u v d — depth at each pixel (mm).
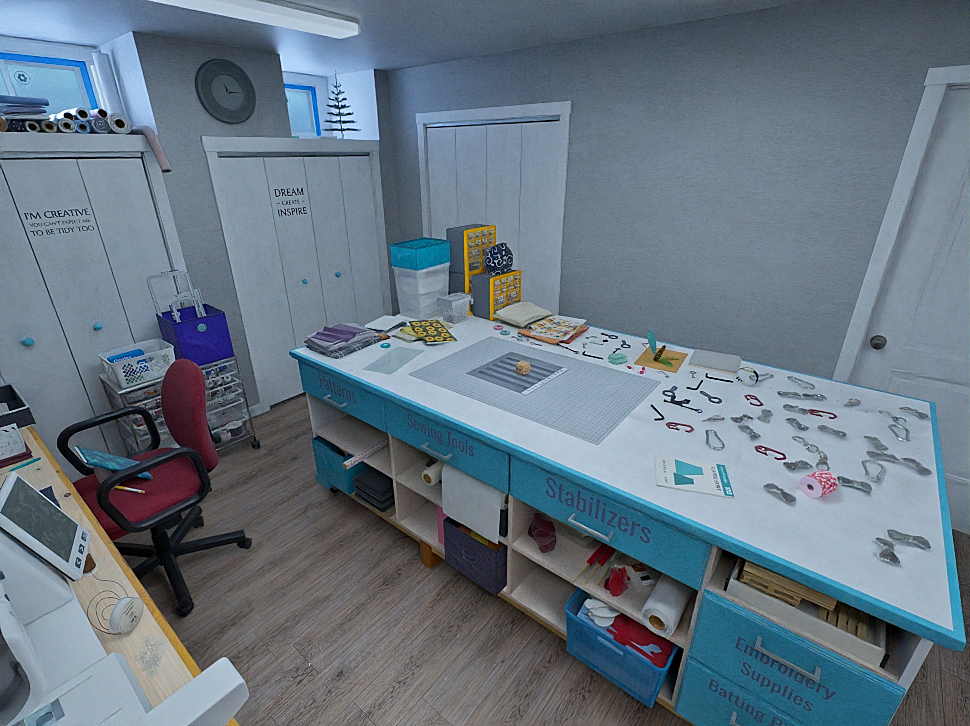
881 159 2109
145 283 2829
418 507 2381
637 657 1451
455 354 2311
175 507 1899
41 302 2488
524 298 3601
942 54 1901
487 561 1863
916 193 2128
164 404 2148
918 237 2169
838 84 2121
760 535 1207
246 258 3252
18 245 2369
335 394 2253
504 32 2587
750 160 2416
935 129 2007
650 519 1341
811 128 2226
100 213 2586
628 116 2718
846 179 2204
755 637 1246
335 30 2258
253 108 3001
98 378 2764
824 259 2351
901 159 2068
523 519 1828
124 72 2709
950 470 2365
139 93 2671
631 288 3028
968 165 2004
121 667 938
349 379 2101
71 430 2007
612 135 2807
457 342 2467
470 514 1884
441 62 3396
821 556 1143
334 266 3806
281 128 3208
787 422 1710
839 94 2129
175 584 2022
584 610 1637
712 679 1377
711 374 2086
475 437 1693
